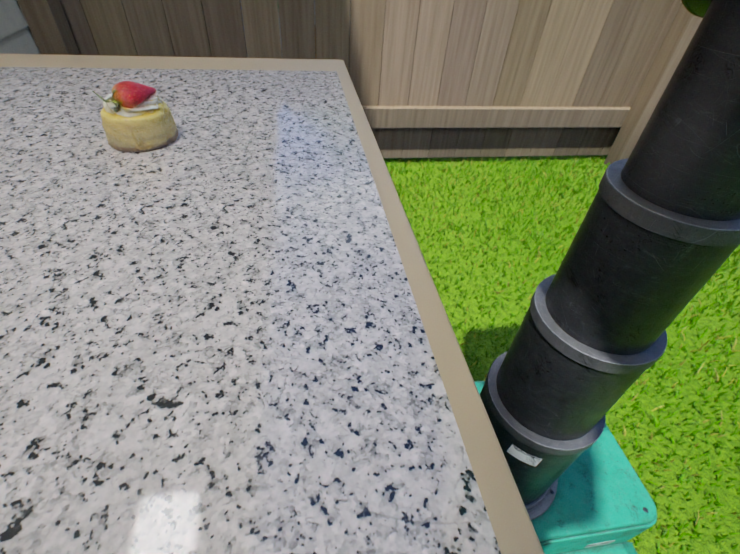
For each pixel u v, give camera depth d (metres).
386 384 0.256
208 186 0.420
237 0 1.532
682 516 0.903
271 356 0.267
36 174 0.419
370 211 0.402
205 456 0.216
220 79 0.673
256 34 1.616
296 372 0.259
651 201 0.329
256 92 0.636
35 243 0.338
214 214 0.383
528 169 2.133
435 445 0.228
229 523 0.194
